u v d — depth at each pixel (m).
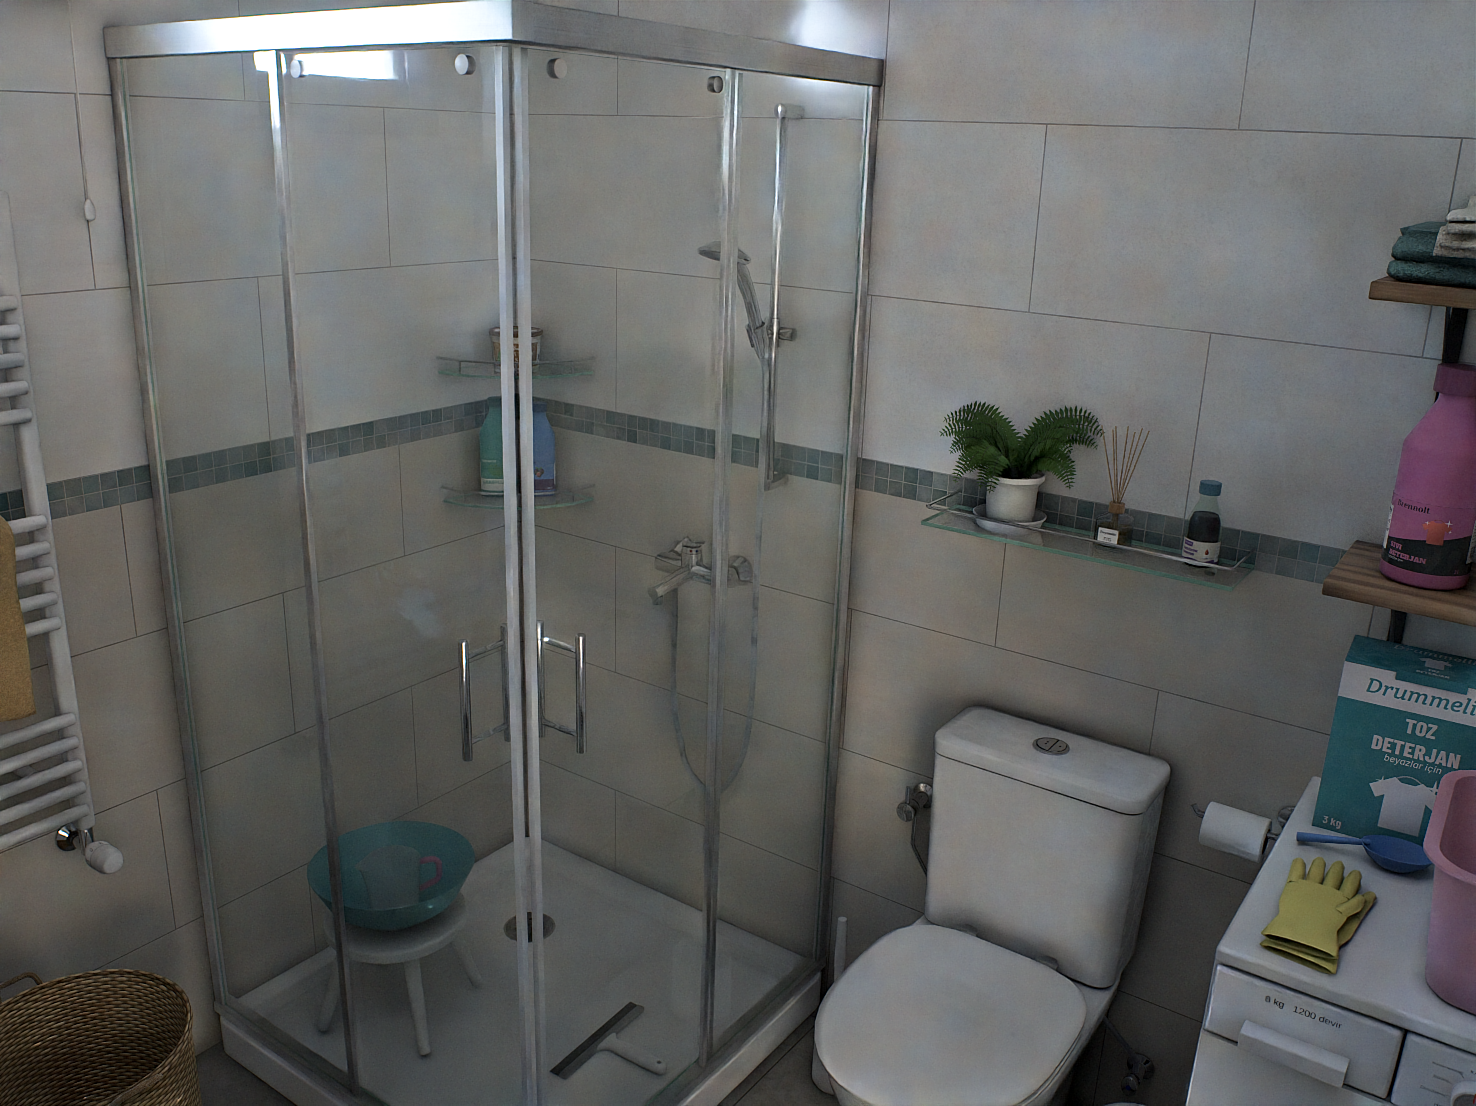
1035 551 2.152
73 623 2.043
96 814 2.145
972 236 2.084
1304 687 1.938
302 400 1.818
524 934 1.827
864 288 2.210
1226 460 1.928
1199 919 2.131
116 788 2.167
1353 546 1.807
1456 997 1.365
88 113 1.892
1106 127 1.914
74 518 2.009
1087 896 2.042
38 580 1.894
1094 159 1.937
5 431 1.889
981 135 2.033
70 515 2.002
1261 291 1.840
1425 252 1.470
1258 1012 1.463
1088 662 2.142
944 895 2.211
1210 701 2.032
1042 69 1.950
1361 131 1.712
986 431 1.987
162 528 2.119
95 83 1.891
